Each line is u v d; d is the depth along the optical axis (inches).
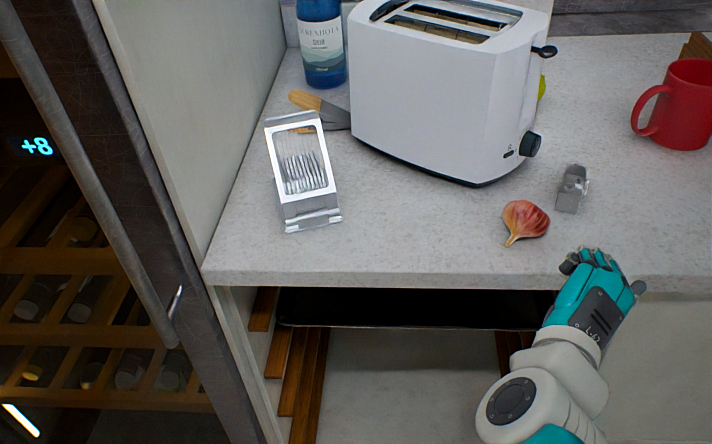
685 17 41.00
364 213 26.51
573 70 35.95
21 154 23.10
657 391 29.93
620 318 14.65
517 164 26.99
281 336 36.25
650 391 29.98
